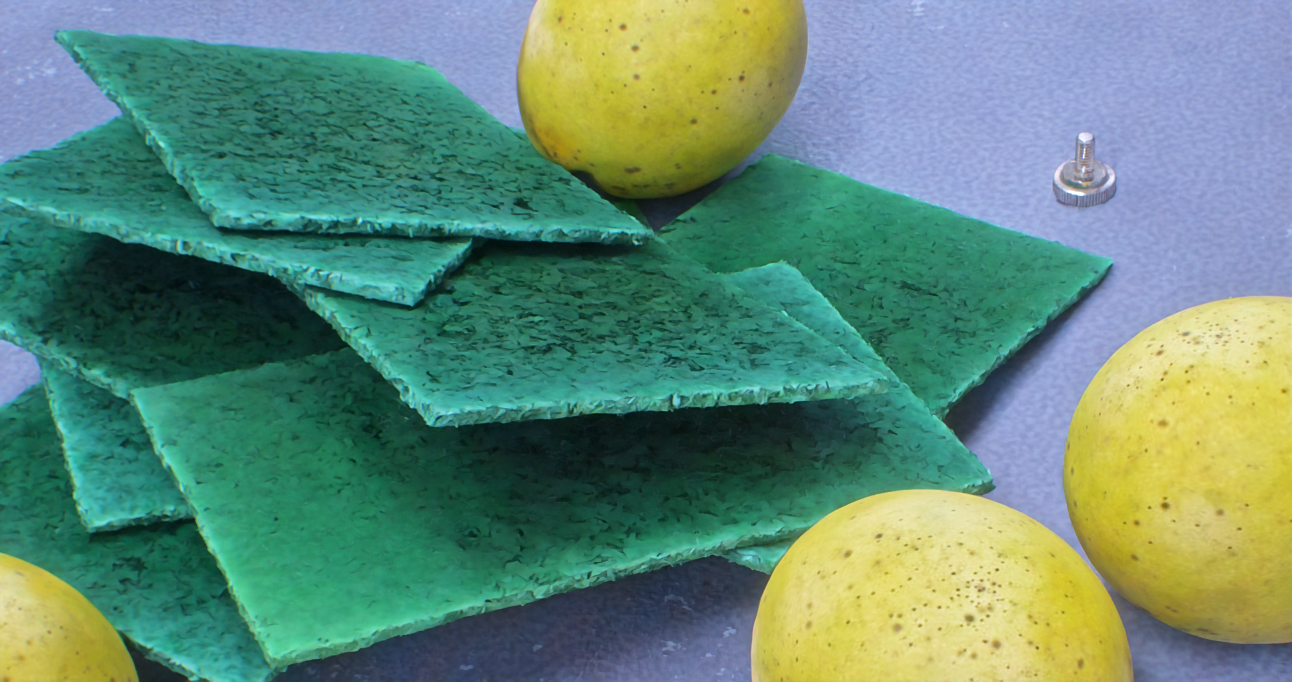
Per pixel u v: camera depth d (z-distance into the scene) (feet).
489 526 1.739
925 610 1.499
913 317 2.064
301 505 1.745
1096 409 1.690
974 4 2.513
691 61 2.052
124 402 1.902
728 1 2.053
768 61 2.097
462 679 1.869
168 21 2.571
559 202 2.039
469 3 2.564
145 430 1.880
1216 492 1.630
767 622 1.595
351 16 2.558
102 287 1.979
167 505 1.816
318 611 1.645
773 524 1.768
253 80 2.218
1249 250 2.198
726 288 1.973
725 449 1.842
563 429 1.851
